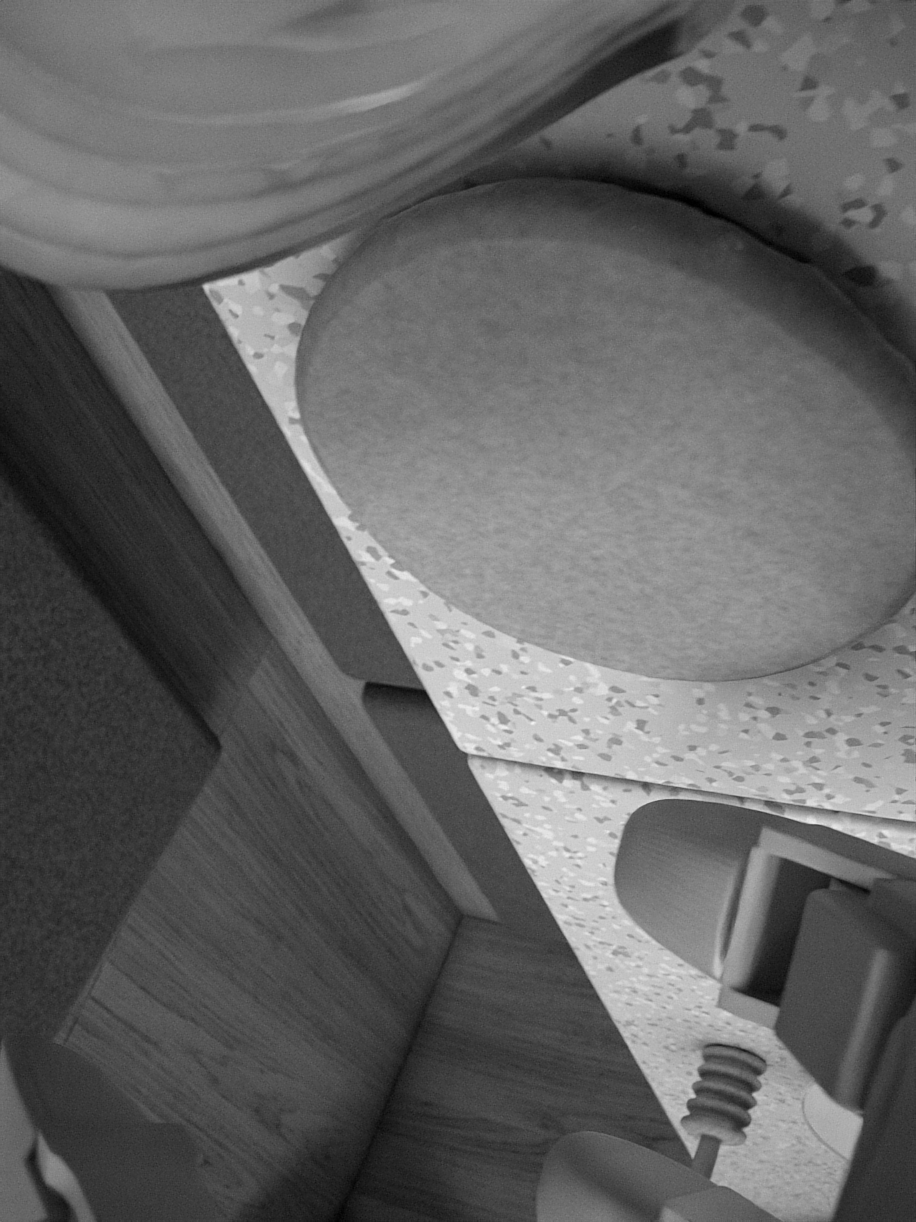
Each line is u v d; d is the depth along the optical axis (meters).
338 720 1.077
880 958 0.131
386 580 0.227
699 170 0.135
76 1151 0.104
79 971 0.790
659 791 0.255
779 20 0.117
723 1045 0.368
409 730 0.945
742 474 0.154
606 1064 1.199
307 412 0.174
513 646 0.229
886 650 0.191
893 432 0.139
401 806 1.176
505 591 0.192
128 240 0.091
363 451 0.177
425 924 1.280
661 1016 0.365
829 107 0.123
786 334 0.133
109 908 0.806
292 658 1.016
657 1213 0.174
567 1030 1.234
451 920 1.333
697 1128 0.356
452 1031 1.272
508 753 0.263
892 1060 0.099
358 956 1.166
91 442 0.799
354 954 1.160
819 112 0.124
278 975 1.050
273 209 0.087
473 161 0.084
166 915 0.912
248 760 0.986
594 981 0.360
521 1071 1.222
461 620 0.229
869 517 0.151
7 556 0.690
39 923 0.754
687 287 0.133
